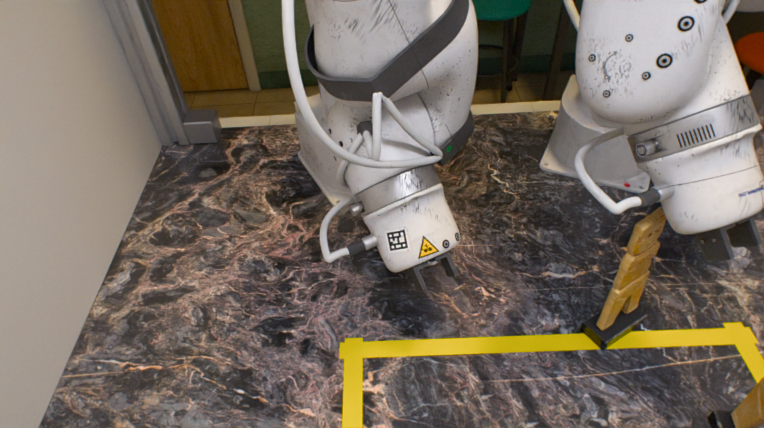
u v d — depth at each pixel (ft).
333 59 1.194
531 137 2.394
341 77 1.218
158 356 1.684
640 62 0.997
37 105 1.598
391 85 1.210
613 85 1.041
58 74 1.709
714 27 0.964
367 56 1.155
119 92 2.104
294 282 1.869
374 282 1.851
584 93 1.112
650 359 1.589
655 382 1.537
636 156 1.232
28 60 1.566
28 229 1.531
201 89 8.264
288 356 1.660
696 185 1.132
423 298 1.792
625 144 2.000
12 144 1.482
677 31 0.952
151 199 2.226
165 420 1.532
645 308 1.718
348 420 1.503
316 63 1.289
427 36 1.167
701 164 1.124
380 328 1.716
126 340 1.733
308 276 1.886
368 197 1.467
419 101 1.477
